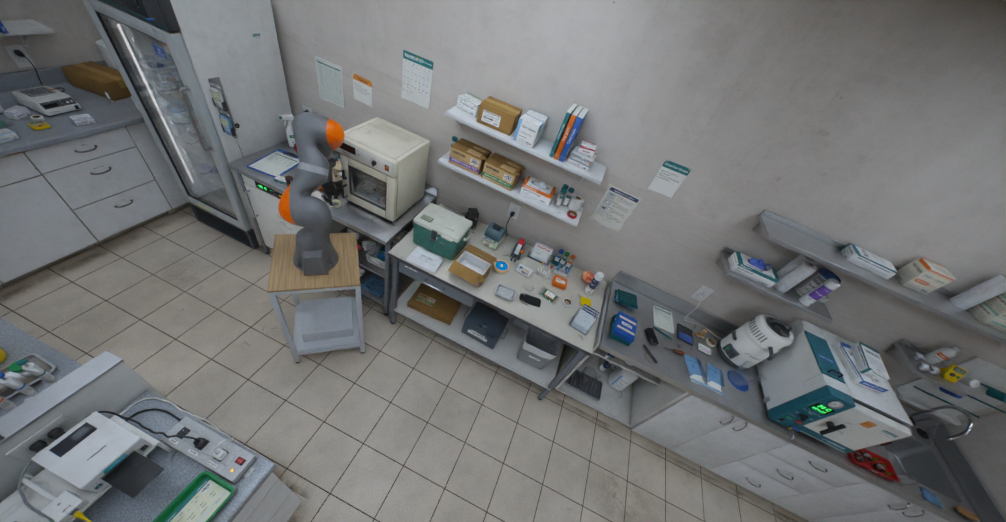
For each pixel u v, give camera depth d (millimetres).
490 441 2325
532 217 2394
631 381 2596
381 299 2711
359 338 2425
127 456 1006
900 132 1429
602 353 2479
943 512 1847
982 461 1991
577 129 1709
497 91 1937
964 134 1364
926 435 2212
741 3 1365
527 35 1709
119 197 2431
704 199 1889
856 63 1351
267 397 2146
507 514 2061
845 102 1433
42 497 943
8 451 952
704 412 2103
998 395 1868
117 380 1150
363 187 2295
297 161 2420
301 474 1928
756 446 2123
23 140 1904
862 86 1385
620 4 1503
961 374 1829
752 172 1721
